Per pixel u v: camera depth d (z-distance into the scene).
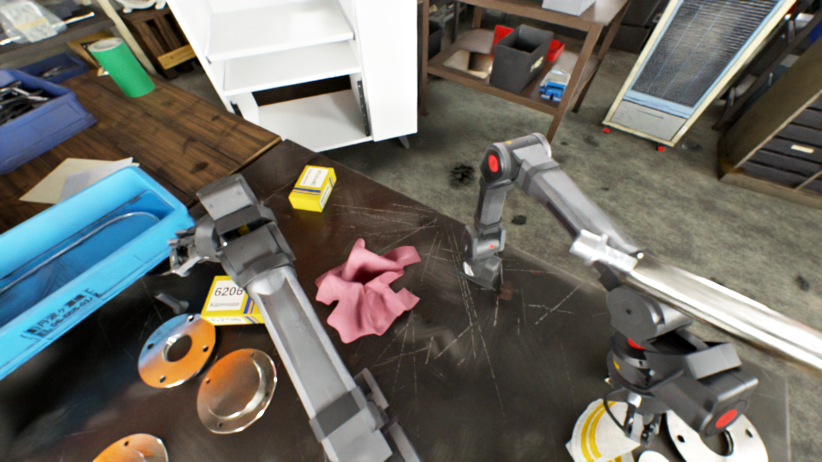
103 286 0.687
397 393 0.666
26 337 0.615
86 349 0.736
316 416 0.282
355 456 0.271
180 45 2.623
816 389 1.193
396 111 1.769
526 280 0.817
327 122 1.977
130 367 0.710
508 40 1.772
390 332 0.744
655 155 1.992
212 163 1.118
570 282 0.811
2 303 0.701
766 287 1.443
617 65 2.674
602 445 0.536
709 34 1.512
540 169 0.435
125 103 1.365
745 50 1.458
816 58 1.487
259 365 0.700
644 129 1.934
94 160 1.141
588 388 0.664
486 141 2.112
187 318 0.756
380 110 1.732
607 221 0.376
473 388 0.669
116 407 0.662
